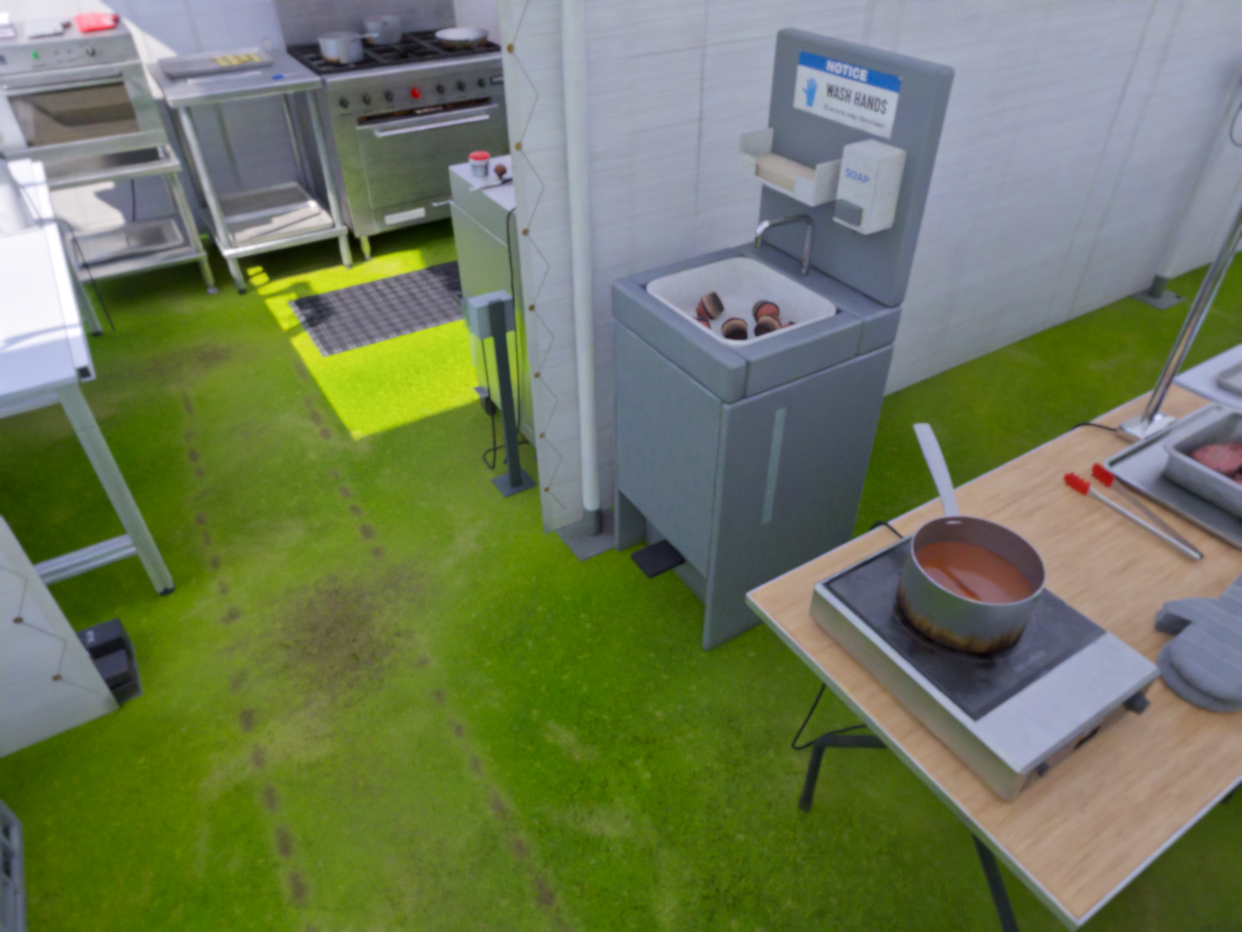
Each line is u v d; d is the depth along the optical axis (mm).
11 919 1625
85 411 2015
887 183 1689
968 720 1070
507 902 1709
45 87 3238
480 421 3090
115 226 4104
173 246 3891
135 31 3862
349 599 2383
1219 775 1098
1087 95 2859
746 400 1753
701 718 2058
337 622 2314
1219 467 1548
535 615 2330
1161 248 3747
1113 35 2768
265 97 4285
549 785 1917
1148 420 1684
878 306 1868
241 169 4401
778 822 1842
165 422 3093
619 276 2190
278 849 1801
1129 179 3288
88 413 2022
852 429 2025
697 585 2353
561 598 2380
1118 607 1334
